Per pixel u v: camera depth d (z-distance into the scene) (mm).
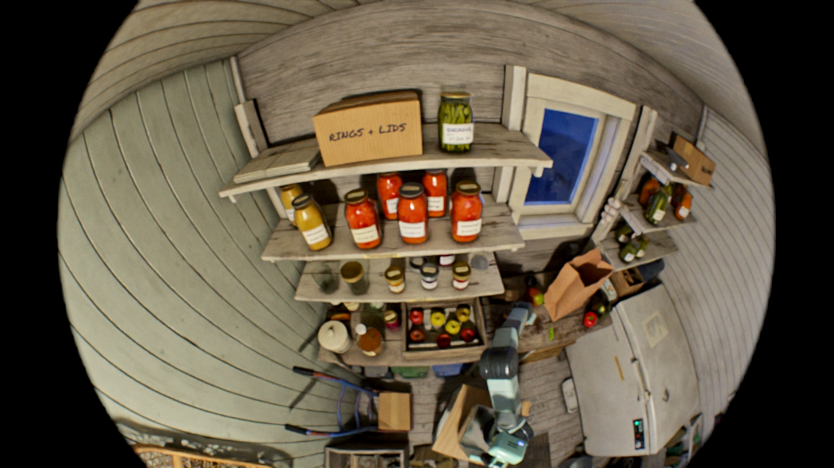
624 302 903
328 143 422
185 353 271
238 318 516
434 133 563
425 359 931
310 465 545
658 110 484
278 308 751
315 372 702
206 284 410
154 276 235
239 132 547
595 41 387
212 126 417
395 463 861
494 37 458
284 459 427
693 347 448
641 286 997
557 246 1106
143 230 213
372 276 913
